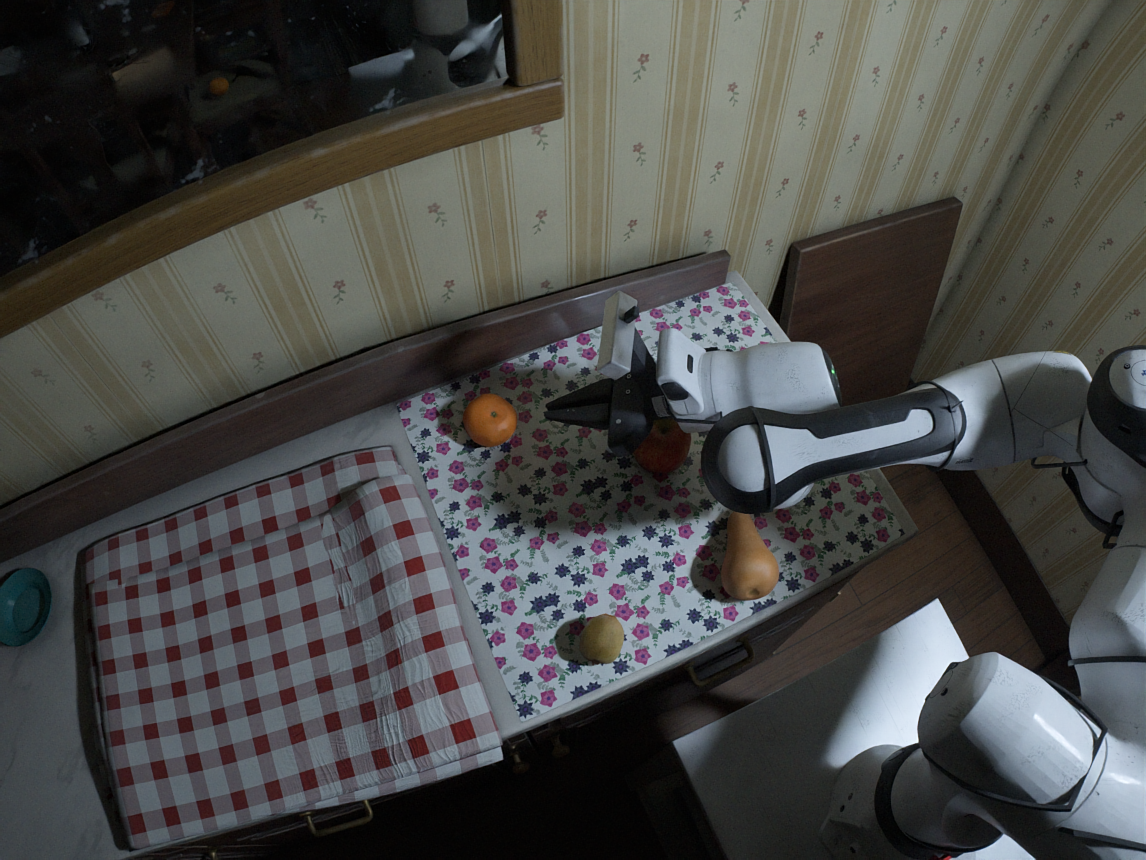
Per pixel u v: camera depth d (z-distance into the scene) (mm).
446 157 736
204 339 790
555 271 968
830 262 1168
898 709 754
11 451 757
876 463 601
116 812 669
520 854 1419
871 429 602
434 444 934
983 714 403
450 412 959
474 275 909
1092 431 509
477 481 905
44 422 753
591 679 773
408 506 851
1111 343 1131
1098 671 423
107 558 831
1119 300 1079
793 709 766
